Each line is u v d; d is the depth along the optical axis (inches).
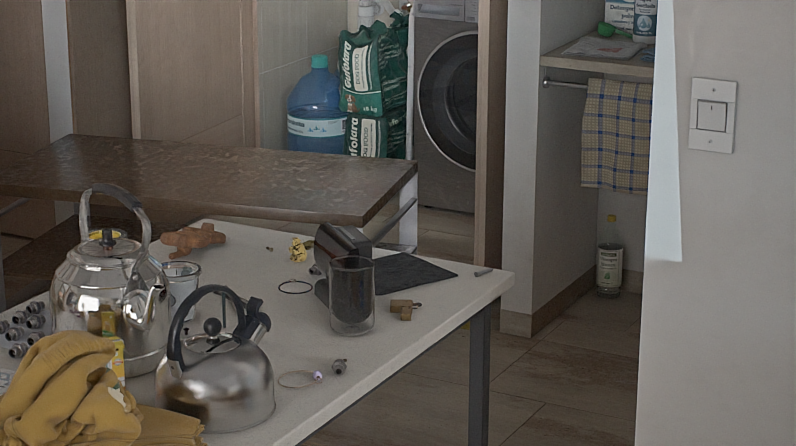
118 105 223.76
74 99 215.44
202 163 199.80
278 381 104.37
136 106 217.79
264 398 98.47
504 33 193.61
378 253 128.86
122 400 90.58
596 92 180.66
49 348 91.04
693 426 107.06
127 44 223.51
